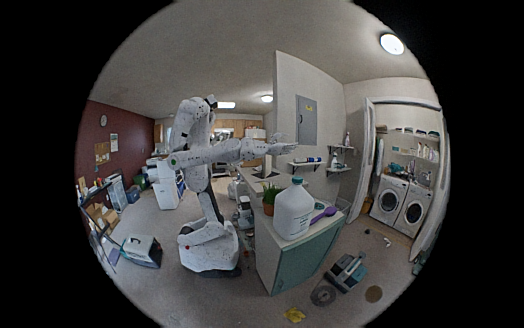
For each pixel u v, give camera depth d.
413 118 0.668
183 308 0.240
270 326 0.240
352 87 1.299
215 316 0.283
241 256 1.043
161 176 1.809
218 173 3.770
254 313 0.381
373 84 0.901
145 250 0.505
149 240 0.648
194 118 0.441
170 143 0.428
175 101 2.218
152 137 3.224
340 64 0.921
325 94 1.341
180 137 0.440
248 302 0.496
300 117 1.246
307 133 1.329
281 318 0.320
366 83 1.014
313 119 1.324
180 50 0.624
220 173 3.780
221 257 0.683
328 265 0.818
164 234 1.083
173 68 0.925
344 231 1.290
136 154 2.193
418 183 0.593
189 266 0.660
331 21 0.258
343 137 1.673
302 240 0.419
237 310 0.397
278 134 0.527
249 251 1.126
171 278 0.514
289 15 0.333
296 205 0.390
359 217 1.515
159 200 1.580
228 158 0.516
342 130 1.630
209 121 0.689
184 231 0.783
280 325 0.244
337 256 0.903
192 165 0.484
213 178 3.697
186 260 0.661
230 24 0.453
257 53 1.013
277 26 0.513
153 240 0.698
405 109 0.807
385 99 0.805
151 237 0.700
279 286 0.462
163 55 0.553
